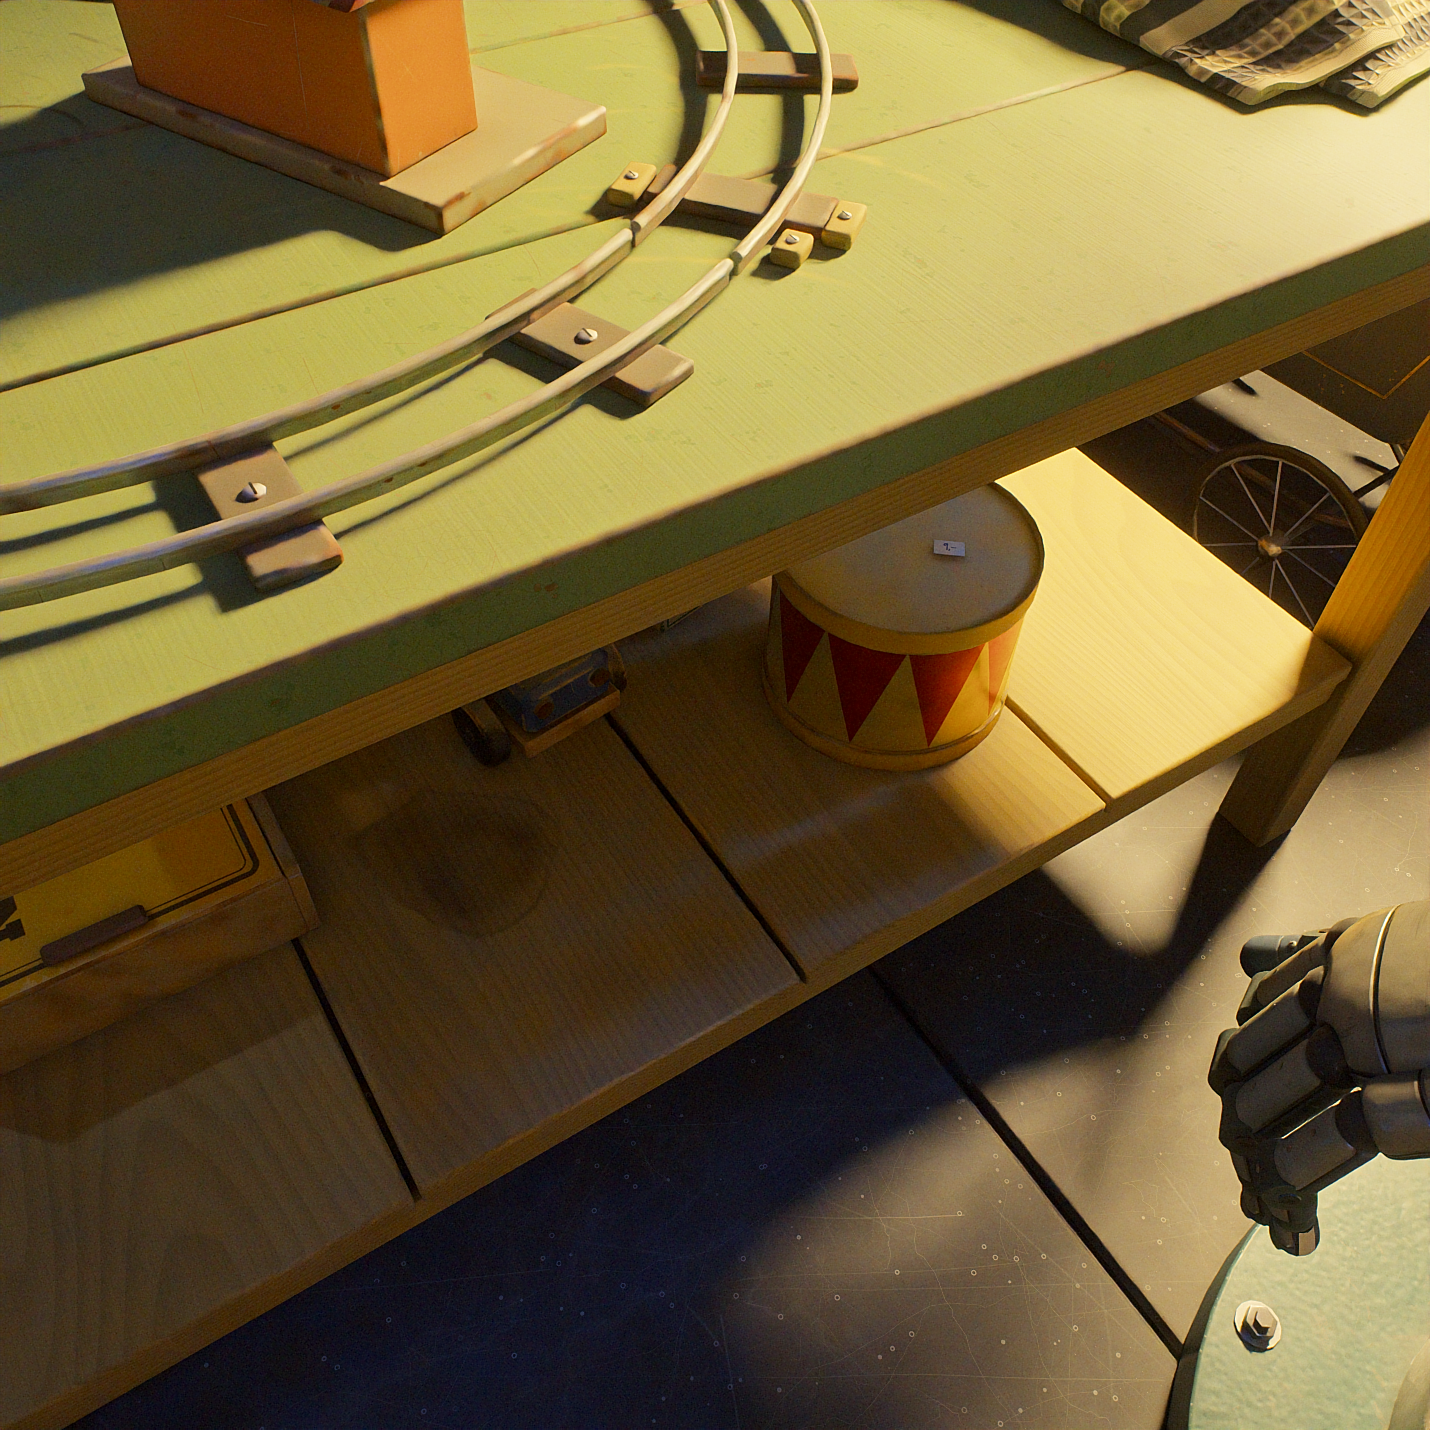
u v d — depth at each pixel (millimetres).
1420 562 793
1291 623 884
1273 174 455
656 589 426
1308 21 499
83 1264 588
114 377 359
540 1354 767
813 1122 866
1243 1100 361
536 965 695
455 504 327
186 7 417
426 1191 616
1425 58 509
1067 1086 888
